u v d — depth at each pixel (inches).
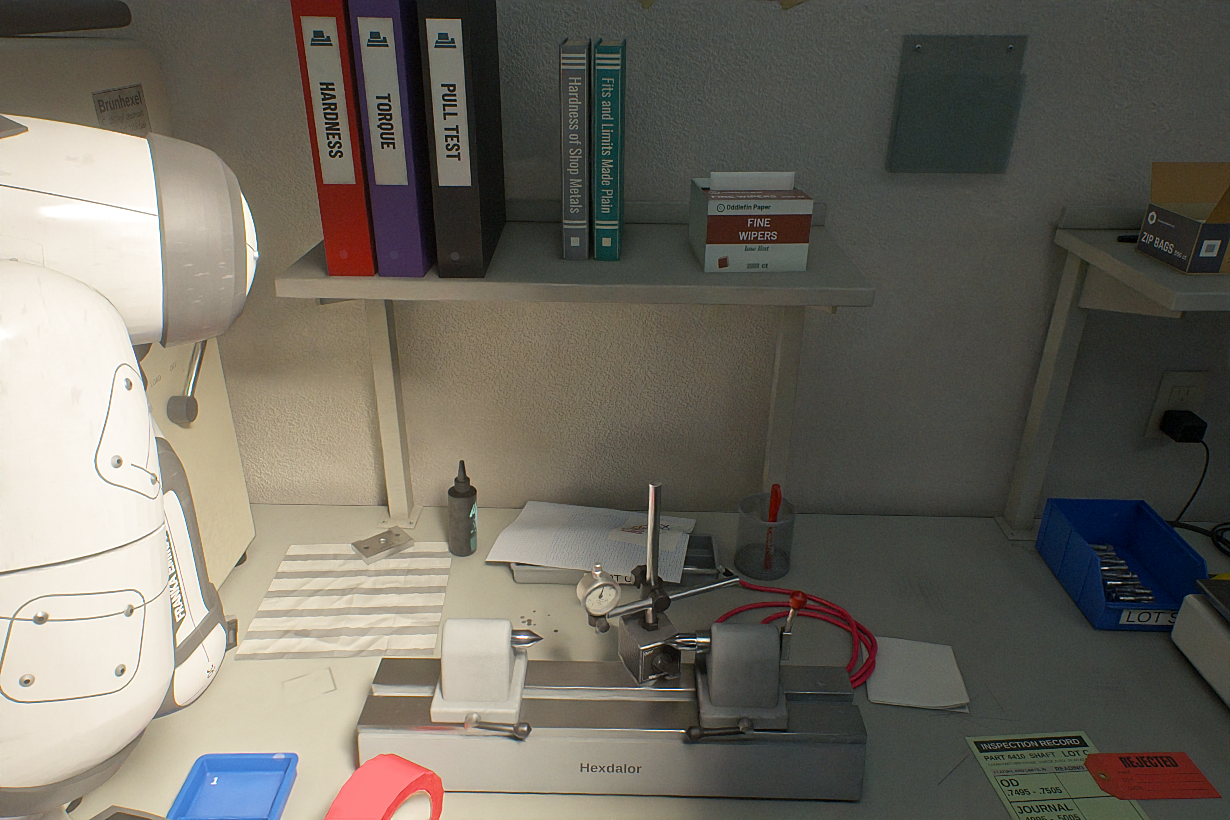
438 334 52.03
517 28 44.67
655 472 55.93
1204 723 40.02
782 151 47.10
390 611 46.26
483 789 35.65
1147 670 43.06
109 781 36.41
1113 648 44.46
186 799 34.77
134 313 16.02
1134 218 46.75
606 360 52.59
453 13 33.44
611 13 44.29
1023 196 47.96
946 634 45.22
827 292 37.44
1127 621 45.28
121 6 37.61
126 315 15.97
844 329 51.48
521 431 54.79
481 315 51.46
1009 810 35.55
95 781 13.98
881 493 56.33
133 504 13.66
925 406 53.58
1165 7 43.84
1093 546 50.78
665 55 45.11
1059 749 38.44
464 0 33.25
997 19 44.16
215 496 45.81
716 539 50.73
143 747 38.01
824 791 35.44
